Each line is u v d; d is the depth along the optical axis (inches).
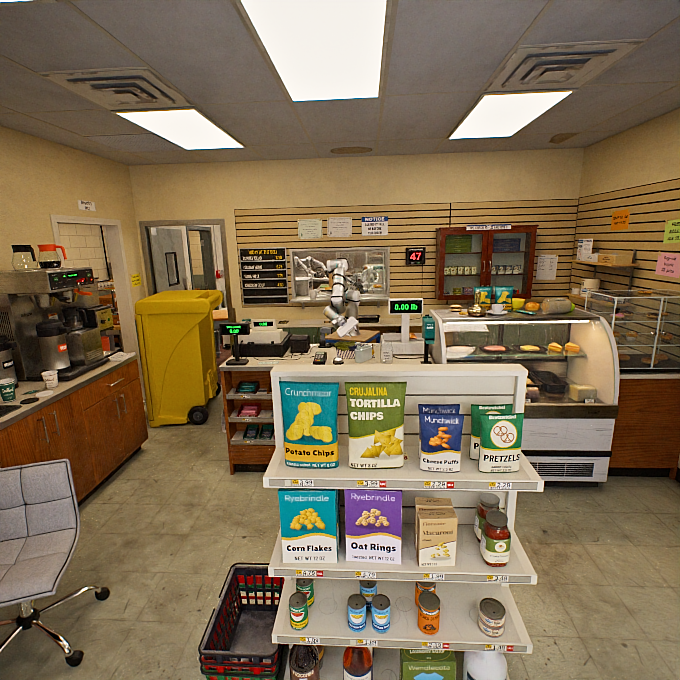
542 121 129.66
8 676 70.49
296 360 124.80
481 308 118.82
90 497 120.15
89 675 70.31
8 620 75.24
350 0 60.28
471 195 177.67
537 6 64.33
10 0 58.17
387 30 69.06
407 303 122.62
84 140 138.58
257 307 195.25
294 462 54.35
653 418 117.34
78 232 277.54
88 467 115.31
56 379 108.07
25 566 71.14
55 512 79.55
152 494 120.83
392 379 57.54
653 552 94.13
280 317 195.70
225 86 93.95
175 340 157.89
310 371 56.89
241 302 195.17
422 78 92.20
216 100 103.01
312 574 54.53
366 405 51.71
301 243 186.98
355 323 133.73
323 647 65.58
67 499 80.19
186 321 156.71
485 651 54.76
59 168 142.12
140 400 142.13
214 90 96.23
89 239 288.57
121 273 179.34
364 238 184.71
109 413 124.95
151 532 104.85
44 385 110.42
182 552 97.81
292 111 113.28
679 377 113.34
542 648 72.93
